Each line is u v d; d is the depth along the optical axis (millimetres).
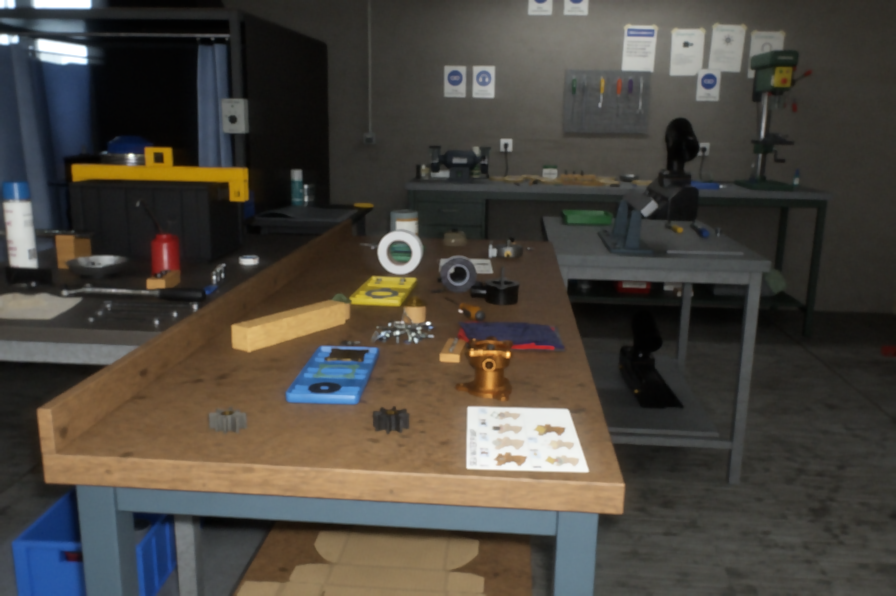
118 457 990
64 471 998
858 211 5530
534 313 1749
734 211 5600
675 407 3209
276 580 1539
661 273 2807
